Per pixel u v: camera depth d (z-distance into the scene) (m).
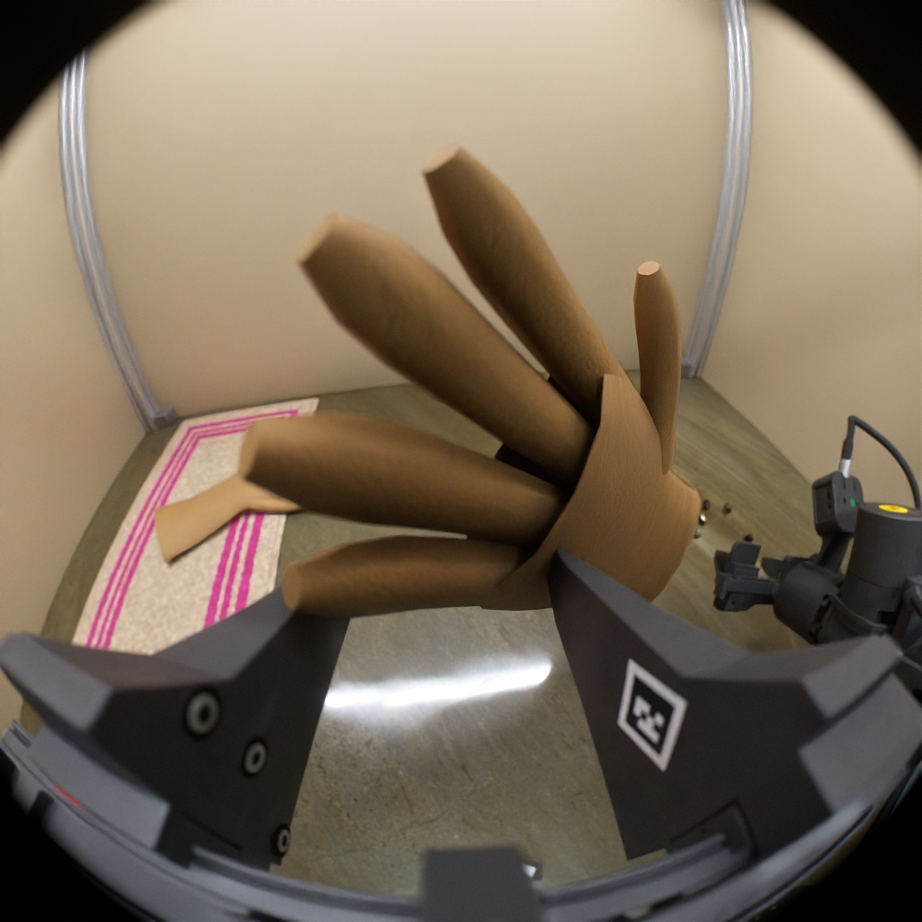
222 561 0.378
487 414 0.071
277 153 0.378
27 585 0.243
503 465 0.084
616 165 0.456
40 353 0.294
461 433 0.572
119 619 0.295
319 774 0.218
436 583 0.076
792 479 0.473
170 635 0.295
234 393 0.639
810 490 0.450
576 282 0.607
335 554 0.060
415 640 0.323
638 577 0.168
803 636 0.164
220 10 0.151
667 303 0.094
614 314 0.659
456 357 0.057
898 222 0.156
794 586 0.186
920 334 0.190
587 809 0.193
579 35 0.282
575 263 0.581
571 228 0.536
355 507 0.056
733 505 0.438
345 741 0.244
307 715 0.059
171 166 0.331
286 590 0.056
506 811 0.199
